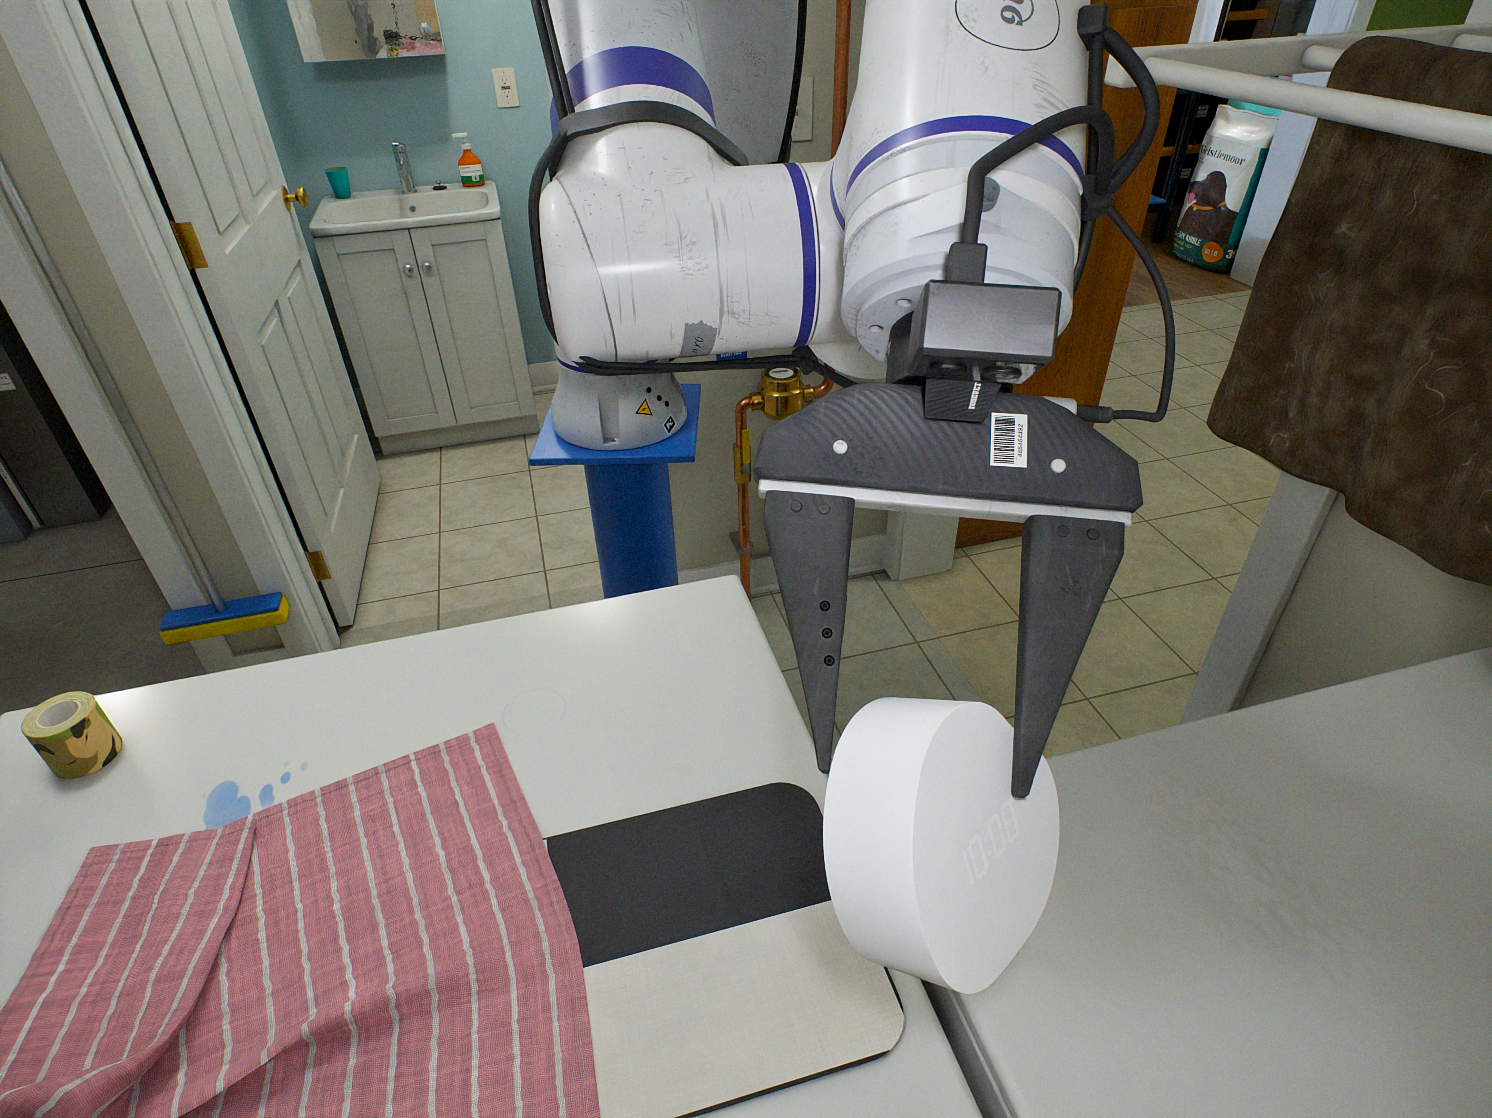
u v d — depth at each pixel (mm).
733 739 713
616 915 586
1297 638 1129
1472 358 577
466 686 772
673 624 832
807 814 648
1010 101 326
